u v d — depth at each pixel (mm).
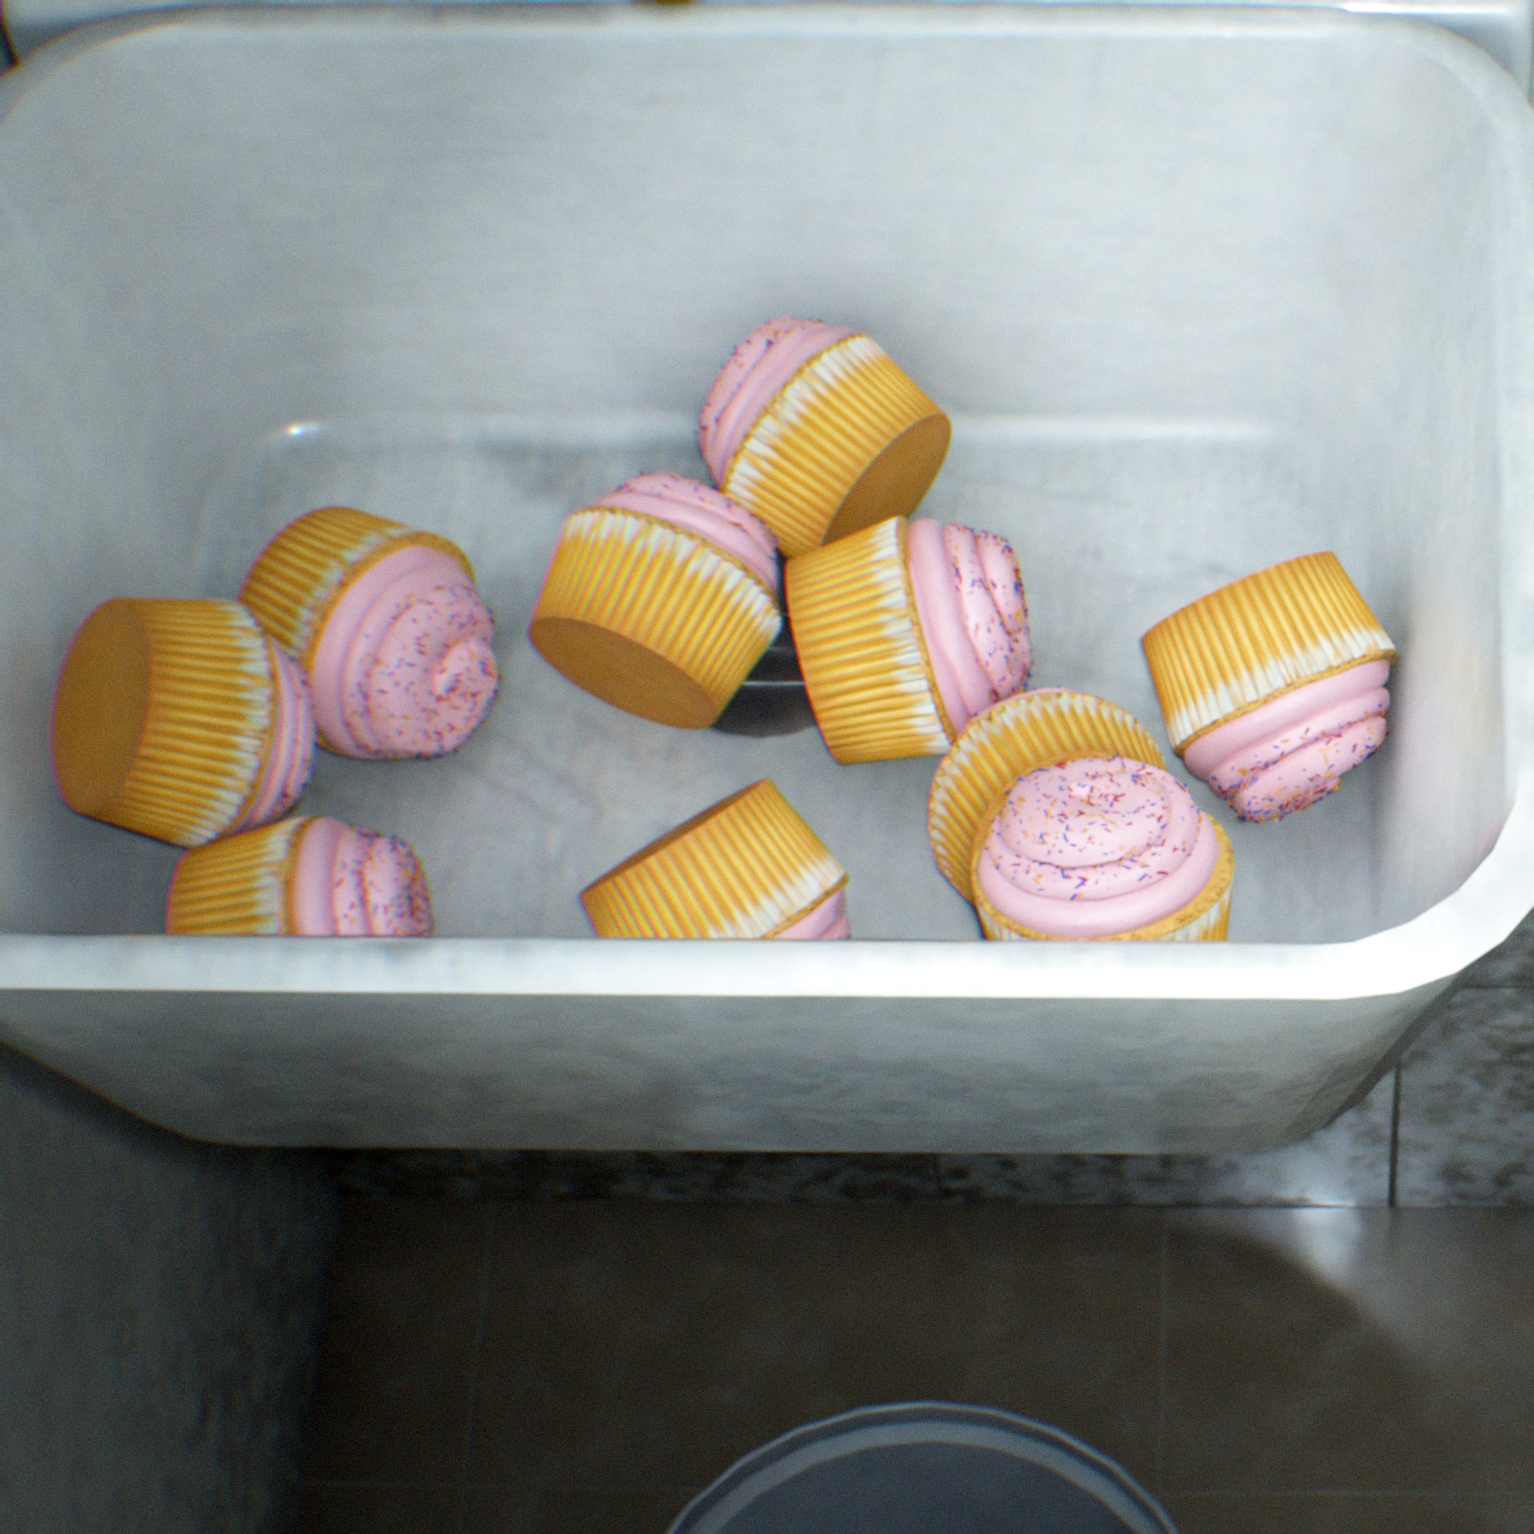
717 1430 1652
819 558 969
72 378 962
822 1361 1672
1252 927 980
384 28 959
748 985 821
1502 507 898
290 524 968
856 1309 1686
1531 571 885
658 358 1037
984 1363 1676
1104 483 1051
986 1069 878
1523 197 944
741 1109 909
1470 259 961
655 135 985
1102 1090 896
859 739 968
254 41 958
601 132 983
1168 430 1058
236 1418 1524
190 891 908
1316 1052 870
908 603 953
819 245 1012
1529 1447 1668
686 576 963
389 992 818
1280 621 957
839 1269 1695
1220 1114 917
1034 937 887
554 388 1043
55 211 958
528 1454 1641
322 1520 1619
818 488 988
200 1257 1475
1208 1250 1710
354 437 1045
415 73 967
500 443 1047
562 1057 866
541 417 1048
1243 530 1045
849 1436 1463
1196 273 1024
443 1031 846
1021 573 1034
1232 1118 921
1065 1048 863
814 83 975
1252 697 954
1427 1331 1695
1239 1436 1664
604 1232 1699
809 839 933
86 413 968
